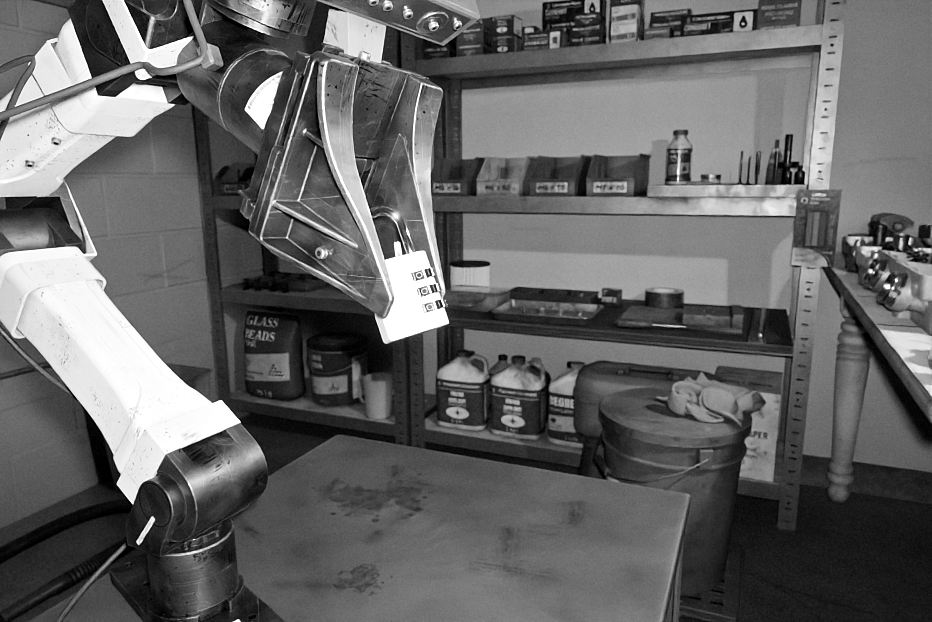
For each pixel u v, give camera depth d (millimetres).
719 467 1323
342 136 313
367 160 377
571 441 2121
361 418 2405
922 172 1888
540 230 2373
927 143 1871
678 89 2105
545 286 2405
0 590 1634
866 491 2094
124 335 506
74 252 541
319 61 296
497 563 577
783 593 1597
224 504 463
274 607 520
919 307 995
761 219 2078
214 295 2570
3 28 1837
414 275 336
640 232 2234
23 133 470
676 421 1372
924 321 997
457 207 2093
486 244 2467
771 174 1877
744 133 2052
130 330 516
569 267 2356
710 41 1720
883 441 2055
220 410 500
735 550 1567
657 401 1497
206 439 480
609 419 1404
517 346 2493
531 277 2420
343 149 314
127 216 2236
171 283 2426
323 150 325
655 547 600
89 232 2114
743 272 2128
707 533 1366
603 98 2202
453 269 2296
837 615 1515
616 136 2208
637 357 2317
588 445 1796
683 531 639
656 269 2235
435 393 2676
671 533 623
